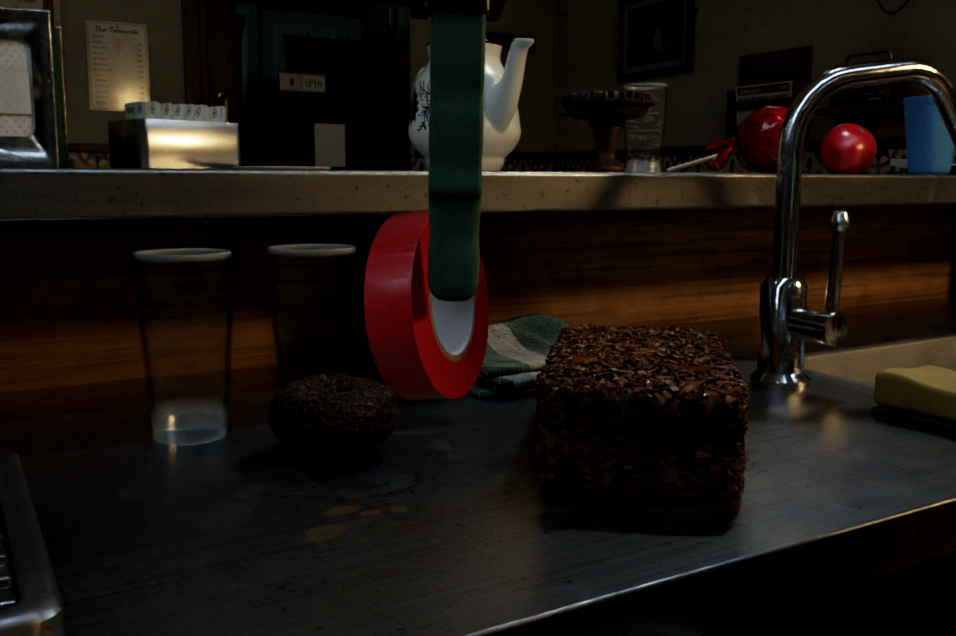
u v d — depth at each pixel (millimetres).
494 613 370
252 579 401
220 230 832
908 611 645
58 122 853
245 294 850
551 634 371
